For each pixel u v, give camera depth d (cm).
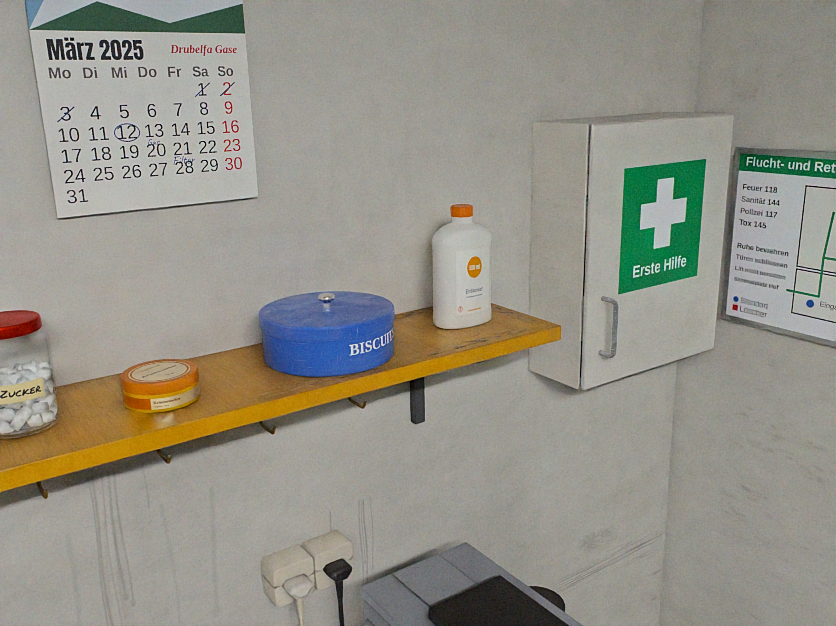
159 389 85.9
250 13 98.9
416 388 124.5
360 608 130.0
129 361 99.6
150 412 86.5
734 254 148.2
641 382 159.6
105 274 95.6
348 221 113.2
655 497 170.9
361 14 107.5
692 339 143.9
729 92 144.8
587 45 131.9
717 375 157.4
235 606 116.2
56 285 92.8
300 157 106.8
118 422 84.4
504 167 127.4
